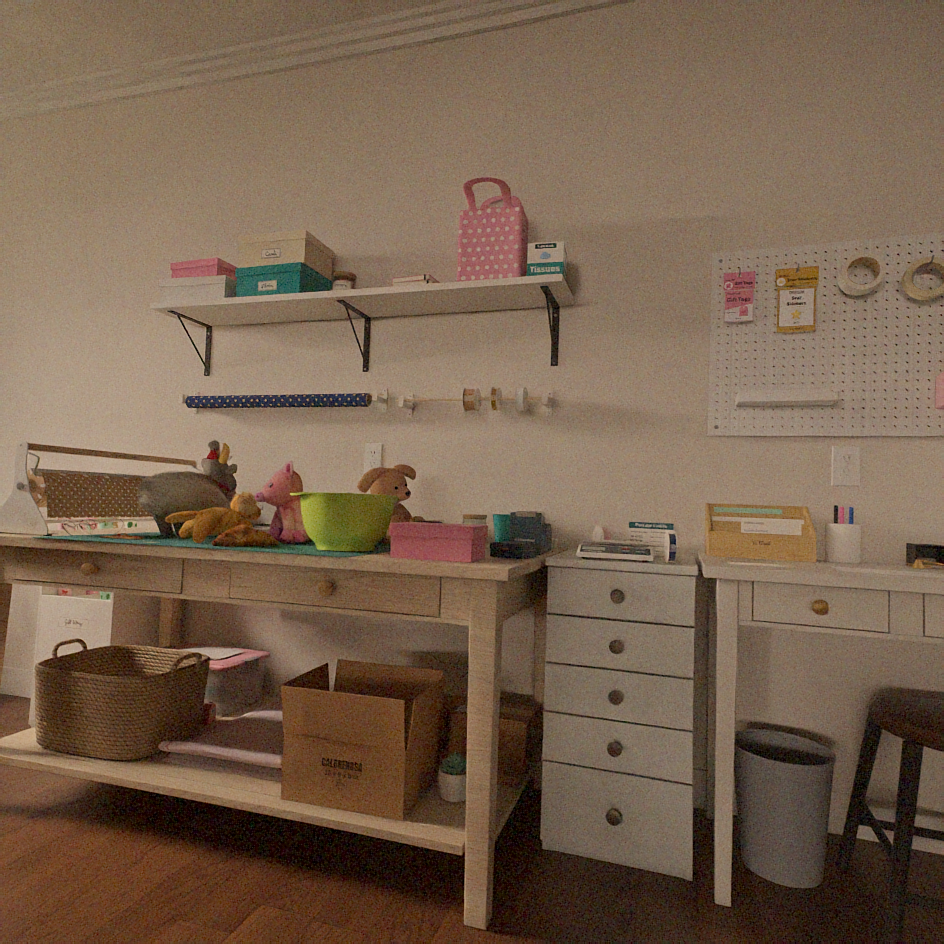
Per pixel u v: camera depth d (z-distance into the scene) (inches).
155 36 99.06
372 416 92.45
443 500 88.46
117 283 108.00
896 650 71.48
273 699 91.35
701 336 79.34
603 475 82.02
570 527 82.95
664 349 80.58
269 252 88.87
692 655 60.85
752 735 69.53
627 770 62.09
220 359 100.99
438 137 91.59
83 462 108.19
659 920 55.40
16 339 114.13
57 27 98.54
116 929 52.17
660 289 81.13
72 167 112.20
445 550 57.42
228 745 69.32
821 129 76.61
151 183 106.88
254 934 51.83
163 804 72.54
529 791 78.55
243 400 94.66
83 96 111.03
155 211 106.35
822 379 74.24
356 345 93.85
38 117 115.09
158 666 82.16
